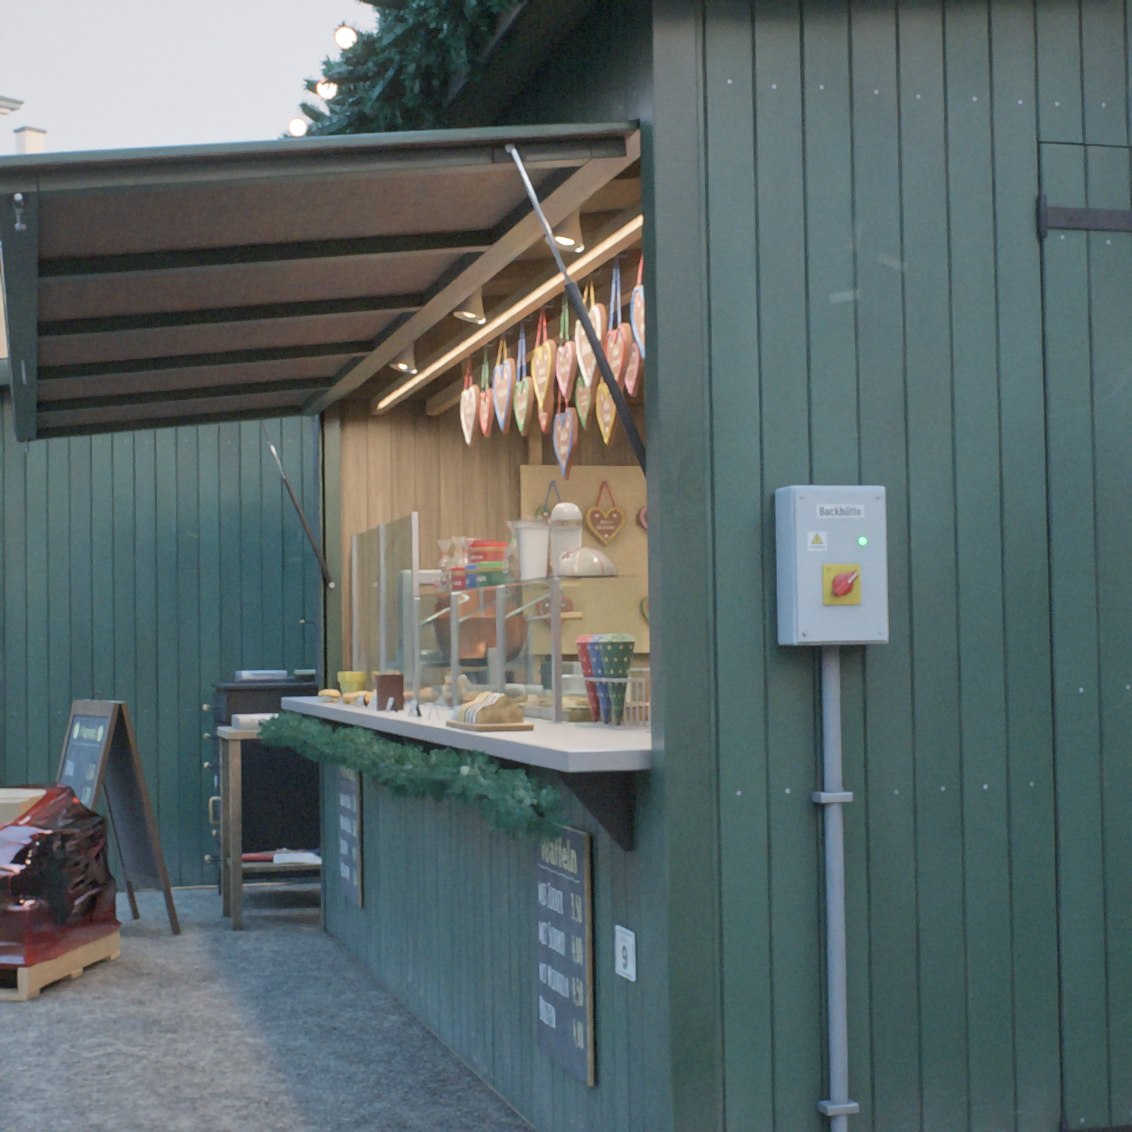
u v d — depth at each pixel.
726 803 3.541
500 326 5.717
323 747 6.038
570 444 6.012
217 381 6.577
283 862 7.925
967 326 3.698
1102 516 3.754
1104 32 3.797
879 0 3.678
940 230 3.691
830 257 3.633
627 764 3.580
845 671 3.608
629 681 4.339
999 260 3.720
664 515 3.525
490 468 7.952
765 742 3.566
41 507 8.977
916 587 3.650
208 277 4.626
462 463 7.923
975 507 3.687
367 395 7.799
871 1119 3.589
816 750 3.592
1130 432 3.776
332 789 7.463
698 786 3.521
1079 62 3.779
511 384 5.817
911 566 3.650
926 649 3.650
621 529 8.024
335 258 4.374
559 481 7.965
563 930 4.138
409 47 4.018
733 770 3.547
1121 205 3.791
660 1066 3.542
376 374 7.849
